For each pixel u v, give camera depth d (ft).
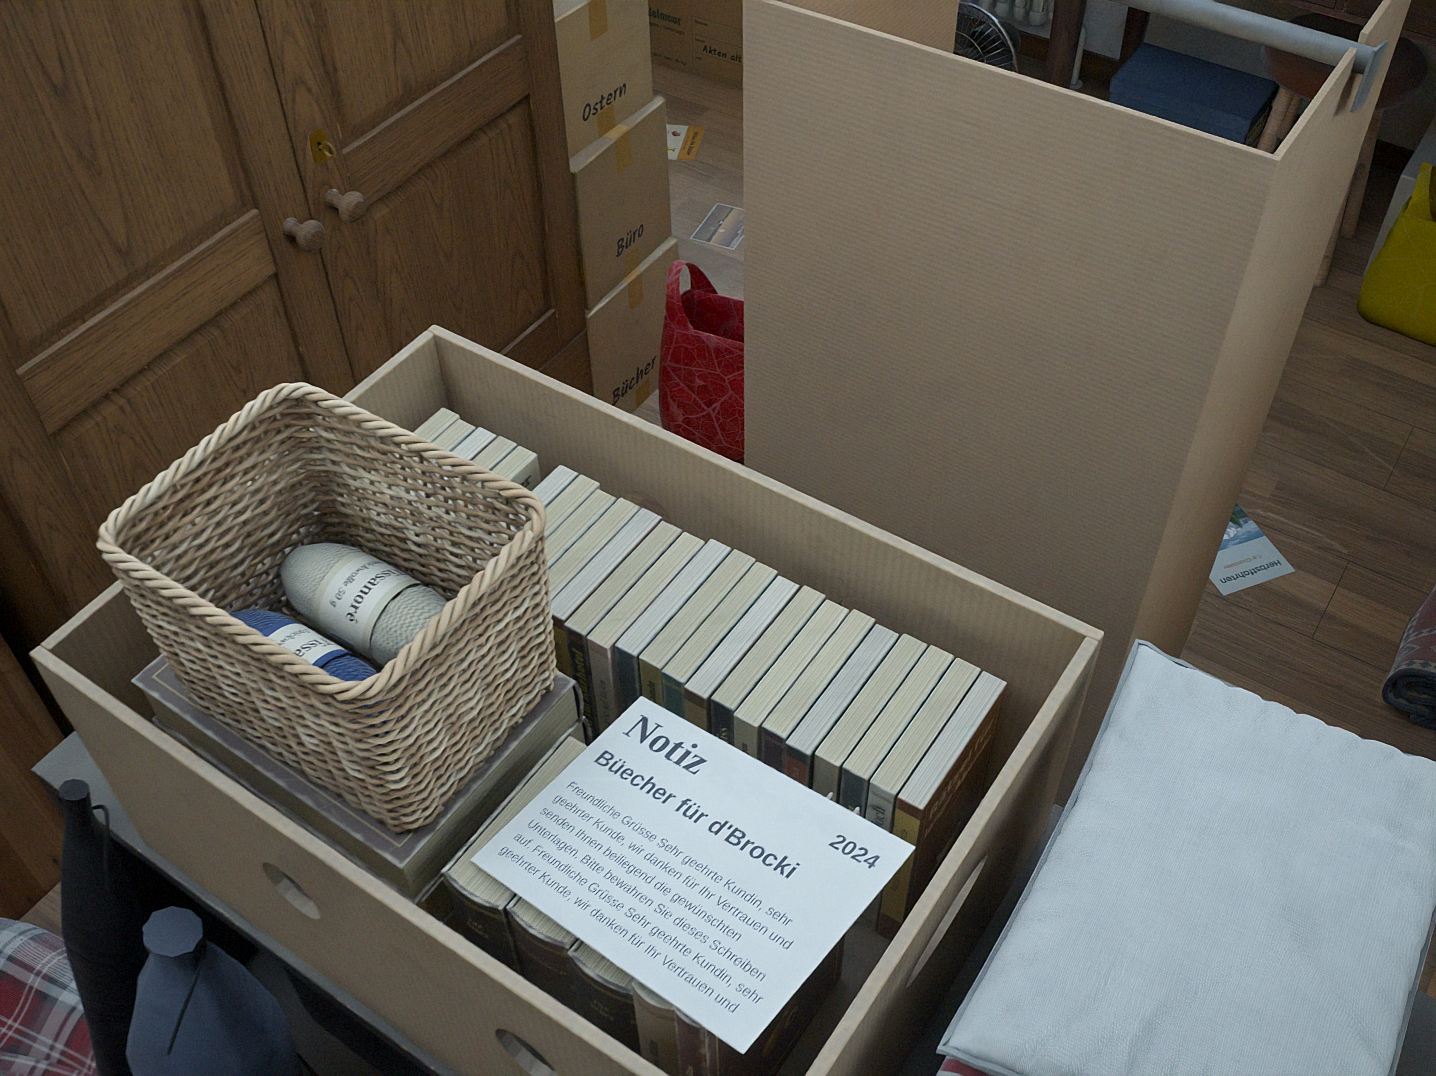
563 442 3.566
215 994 3.475
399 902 2.516
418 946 2.572
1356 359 9.107
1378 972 2.313
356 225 5.985
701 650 3.083
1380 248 9.440
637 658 3.089
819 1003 3.112
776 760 3.007
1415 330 9.137
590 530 3.329
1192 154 3.691
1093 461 4.579
